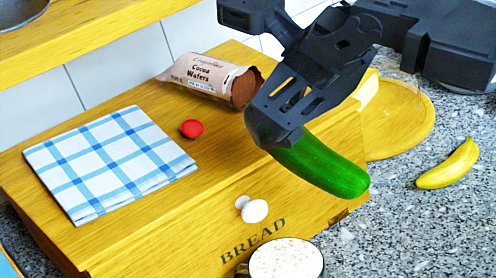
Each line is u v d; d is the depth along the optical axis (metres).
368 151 1.078
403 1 0.539
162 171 0.824
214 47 1.048
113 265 0.774
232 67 0.897
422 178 0.997
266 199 0.874
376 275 0.916
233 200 0.838
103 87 1.033
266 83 0.622
